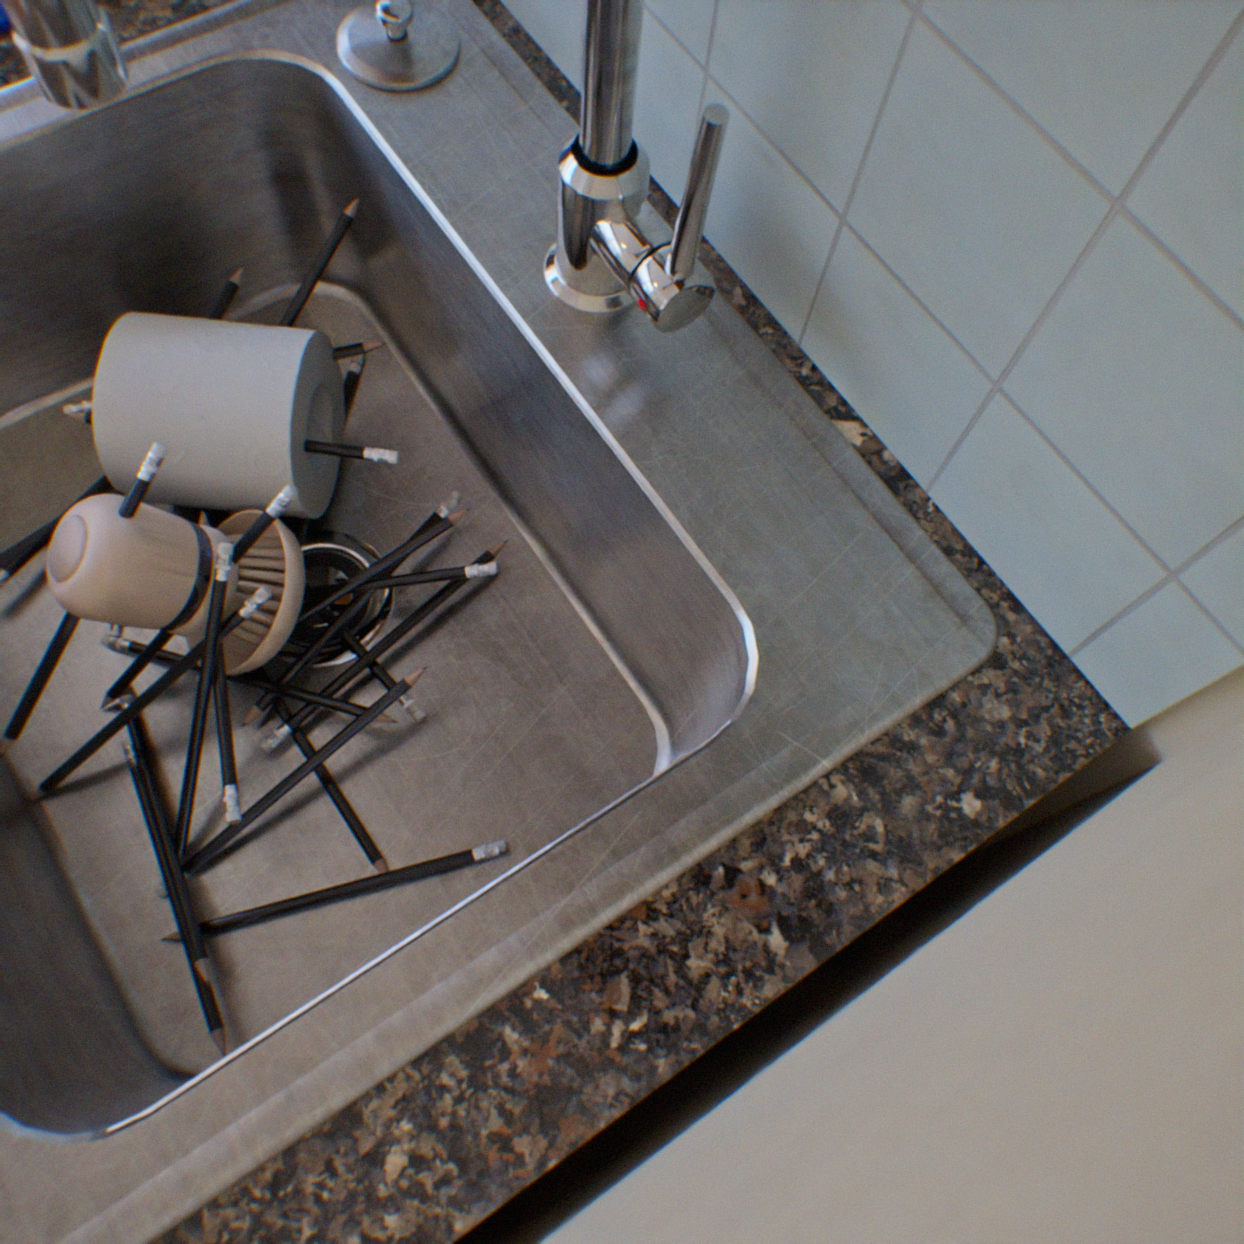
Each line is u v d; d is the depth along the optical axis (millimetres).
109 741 618
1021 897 390
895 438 515
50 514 669
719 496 508
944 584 496
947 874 678
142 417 578
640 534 540
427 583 668
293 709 632
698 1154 345
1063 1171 145
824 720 469
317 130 636
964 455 477
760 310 554
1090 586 450
